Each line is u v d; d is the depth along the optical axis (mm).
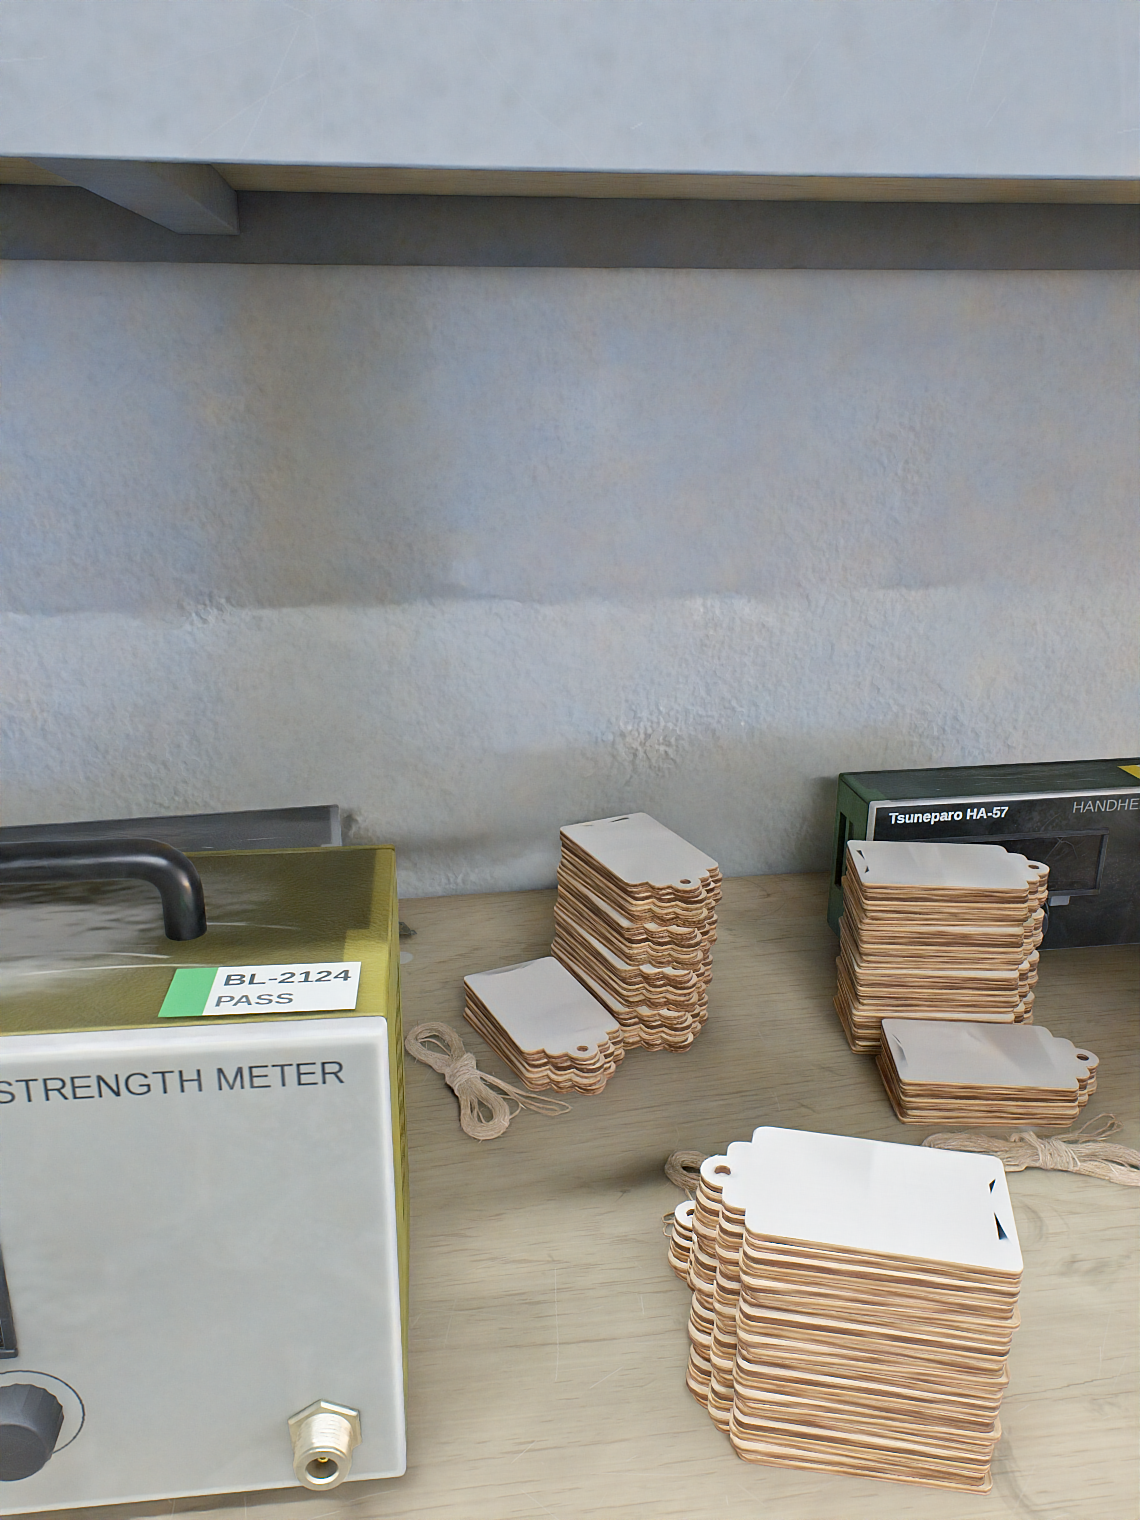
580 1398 407
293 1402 354
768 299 679
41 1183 322
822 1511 369
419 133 215
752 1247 355
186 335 640
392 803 740
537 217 641
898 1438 373
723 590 729
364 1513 368
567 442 687
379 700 718
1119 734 802
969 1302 346
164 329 637
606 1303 445
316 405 660
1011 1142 524
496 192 615
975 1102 540
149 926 371
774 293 678
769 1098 562
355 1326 347
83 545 666
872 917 577
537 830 761
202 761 714
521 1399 406
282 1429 356
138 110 208
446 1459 385
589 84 217
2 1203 323
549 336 667
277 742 717
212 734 710
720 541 719
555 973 623
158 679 695
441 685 721
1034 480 736
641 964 586
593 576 714
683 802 770
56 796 708
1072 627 772
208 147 211
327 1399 355
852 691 763
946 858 599
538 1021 581
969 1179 376
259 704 708
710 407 693
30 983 339
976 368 709
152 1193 326
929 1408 364
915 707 773
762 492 713
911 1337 355
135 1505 371
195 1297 338
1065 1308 445
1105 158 234
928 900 574
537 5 211
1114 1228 484
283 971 343
